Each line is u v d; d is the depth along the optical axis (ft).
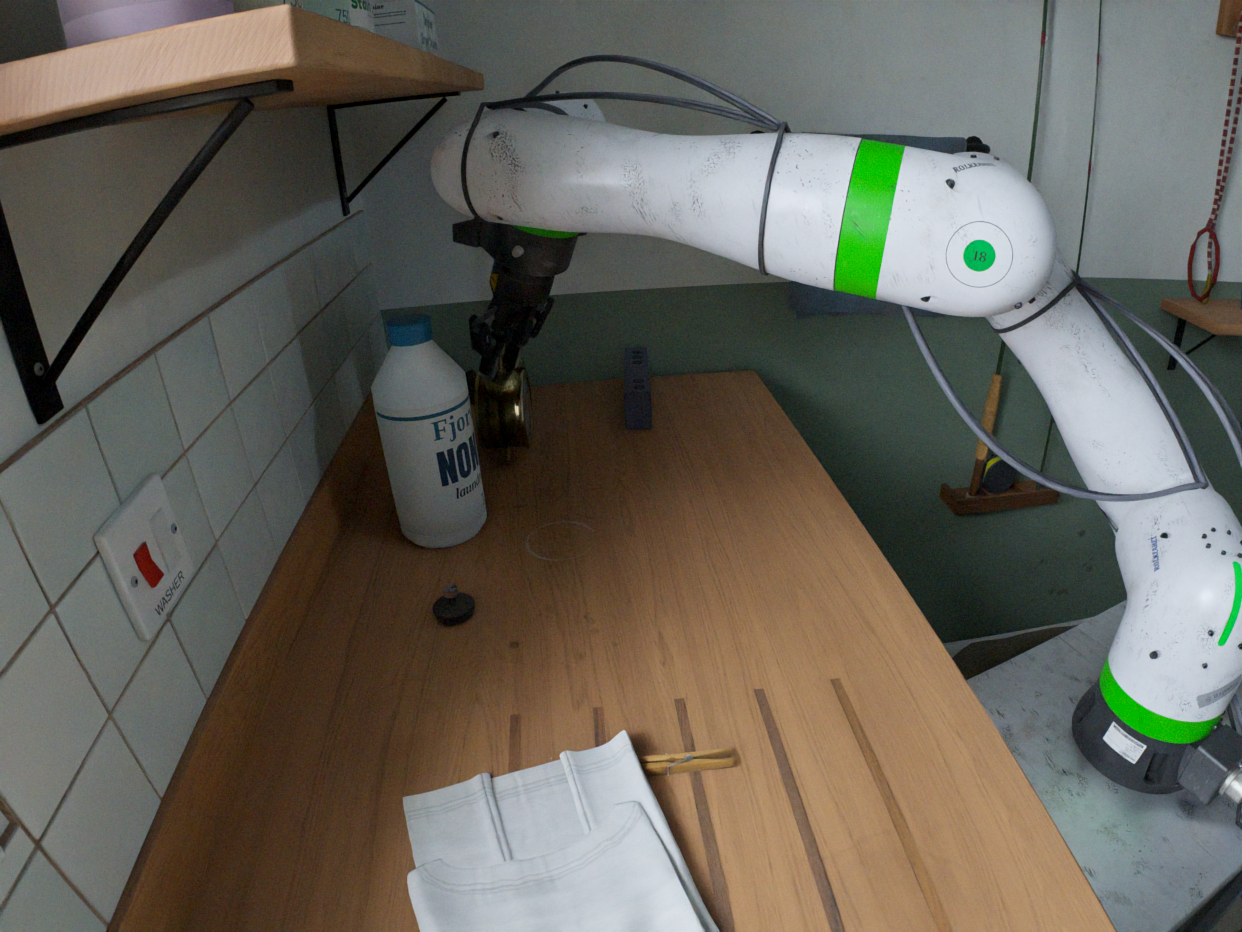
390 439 2.532
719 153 1.803
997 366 4.363
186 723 1.601
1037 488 4.824
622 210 1.947
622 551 2.687
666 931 1.373
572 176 1.926
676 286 4.108
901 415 4.650
